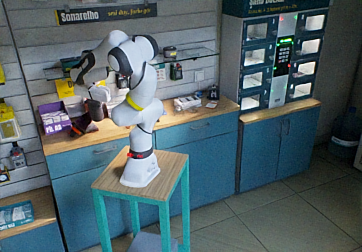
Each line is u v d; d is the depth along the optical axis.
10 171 2.152
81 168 1.956
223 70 2.481
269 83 2.449
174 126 2.121
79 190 2.014
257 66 2.332
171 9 2.161
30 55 1.916
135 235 2.192
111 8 1.993
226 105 2.303
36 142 2.144
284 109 2.544
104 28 2.028
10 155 2.037
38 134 2.148
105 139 1.937
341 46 3.015
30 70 1.949
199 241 2.338
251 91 2.417
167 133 2.120
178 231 2.425
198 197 2.495
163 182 1.589
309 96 2.694
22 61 1.912
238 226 2.457
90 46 2.036
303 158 2.849
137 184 1.567
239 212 2.587
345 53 3.075
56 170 1.892
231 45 2.311
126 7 2.027
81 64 1.478
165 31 2.214
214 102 2.335
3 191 2.189
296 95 2.749
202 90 2.536
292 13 2.270
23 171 2.189
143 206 2.292
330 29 2.870
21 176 2.198
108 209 2.170
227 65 2.414
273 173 2.762
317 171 3.050
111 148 1.987
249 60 2.503
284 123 2.562
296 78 2.546
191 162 2.316
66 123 2.013
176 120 2.110
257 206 2.645
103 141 1.937
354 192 2.787
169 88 2.400
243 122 2.380
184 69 2.388
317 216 2.543
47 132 1.976
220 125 2.289
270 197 2.739
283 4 2.224
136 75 1.295
